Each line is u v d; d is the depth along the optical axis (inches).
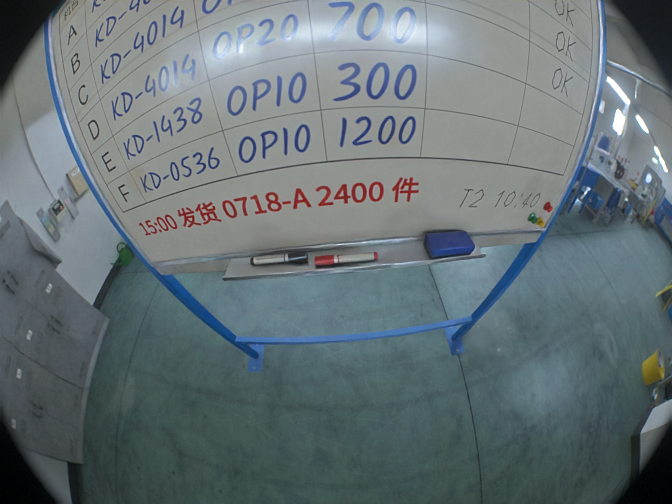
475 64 7.42
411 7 5.41
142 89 6.85
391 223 16.88
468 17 5.11
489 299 31.92
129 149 9.58
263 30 6.39
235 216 15.53
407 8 5.50
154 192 12.78
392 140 11.80
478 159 12.39
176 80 7.32
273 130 11.00
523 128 9.91
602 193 58.28
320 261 16.74
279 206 15.19
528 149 11.07
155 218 14.66
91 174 9.55
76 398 22.79
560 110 7.73
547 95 7.31
